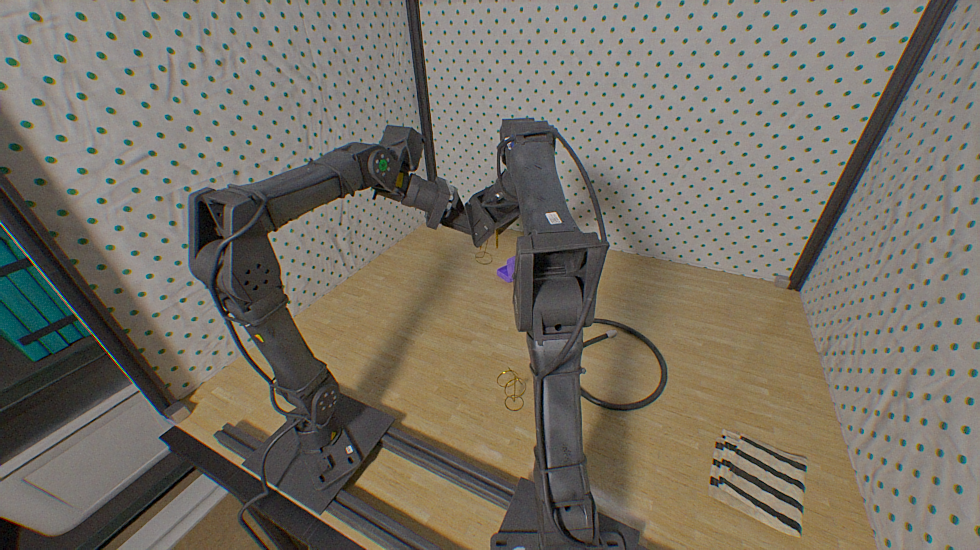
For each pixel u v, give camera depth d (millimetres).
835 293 864
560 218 420
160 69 656
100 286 649
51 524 1269
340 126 1025
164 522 1426
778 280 1075
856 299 773
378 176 595
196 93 711
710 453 682
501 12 1061
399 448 674
